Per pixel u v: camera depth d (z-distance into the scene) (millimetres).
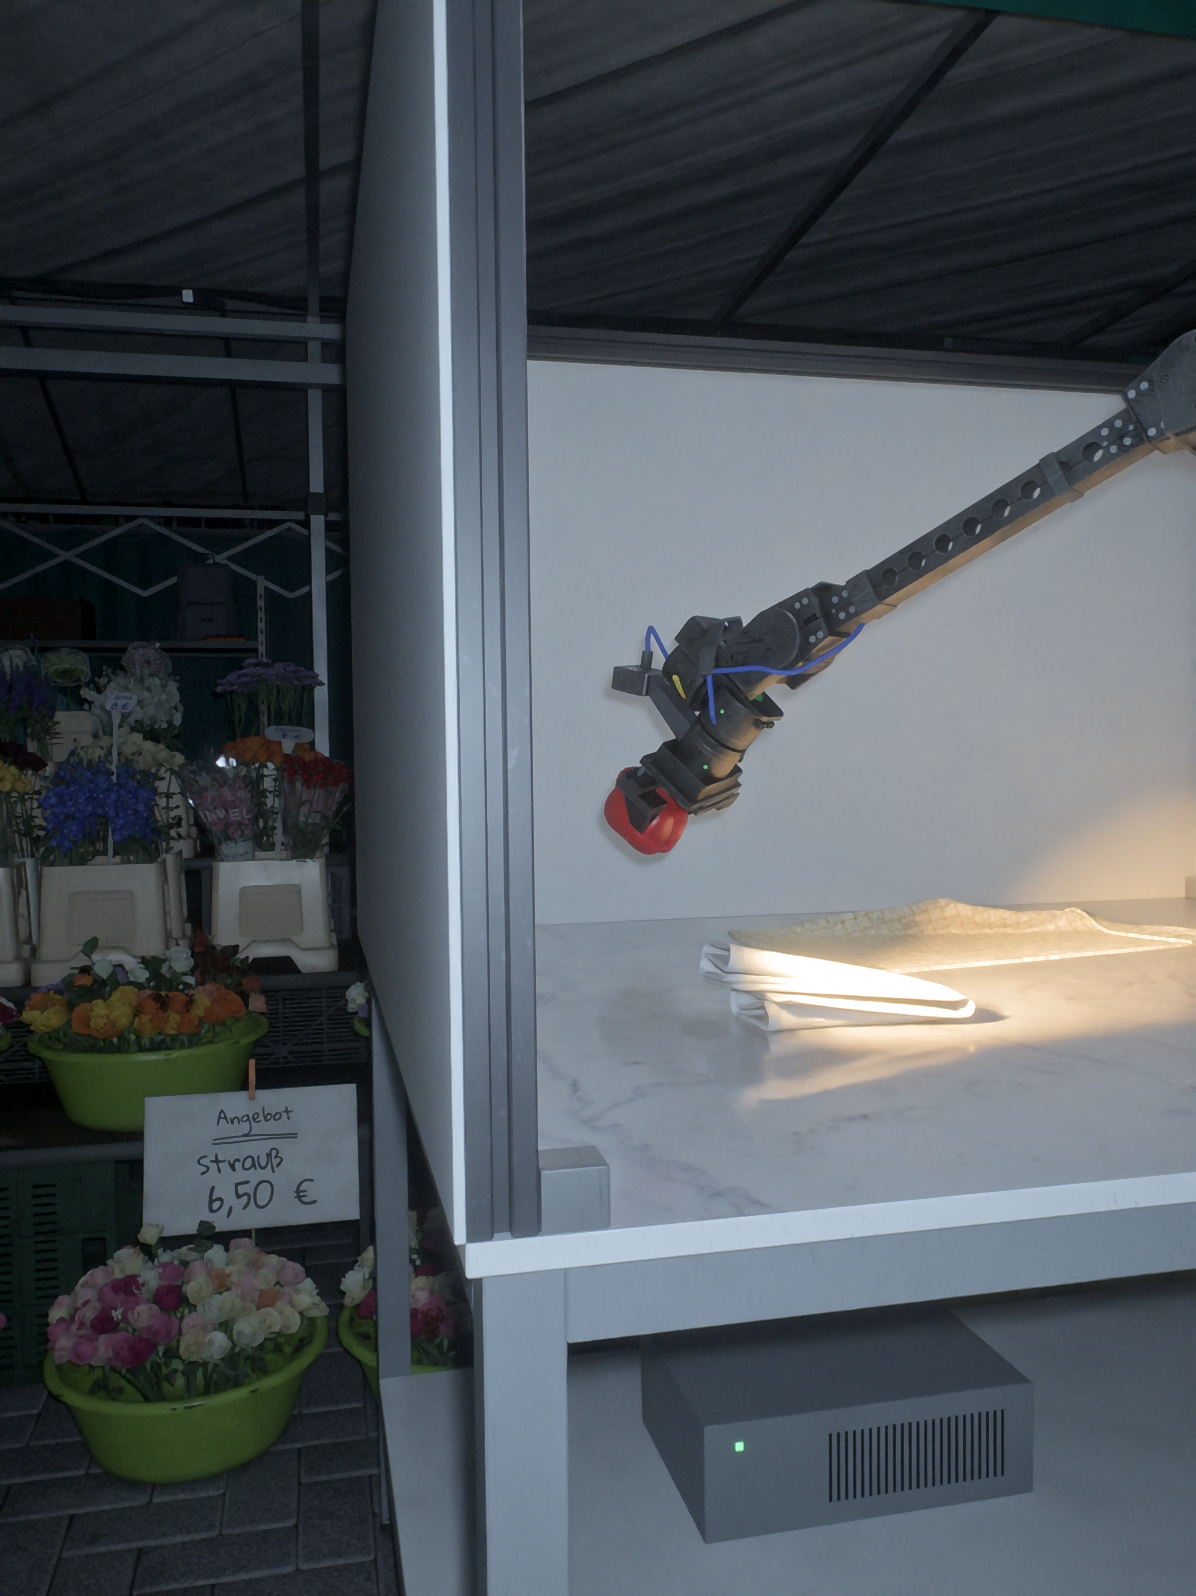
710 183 2901
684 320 4162
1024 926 1771
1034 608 2111
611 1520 1505
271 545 6456
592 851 1955
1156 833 2179
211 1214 2333
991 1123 893
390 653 1073
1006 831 2114
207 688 6443
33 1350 2339
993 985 1407
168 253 3248
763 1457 1468
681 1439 1542
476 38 673
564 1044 1149
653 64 2407
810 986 1177
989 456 2083
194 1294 2008
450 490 669
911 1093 973
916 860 2079
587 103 2538
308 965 2965
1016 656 2107
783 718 2018
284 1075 2828
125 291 3786
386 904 1195
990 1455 1535
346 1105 2428
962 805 2094
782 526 2007
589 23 2276
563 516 1927
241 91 2496
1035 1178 778
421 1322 2013
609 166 2800
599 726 1951
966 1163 808
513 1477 706
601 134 2660
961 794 2093
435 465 697
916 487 2056
